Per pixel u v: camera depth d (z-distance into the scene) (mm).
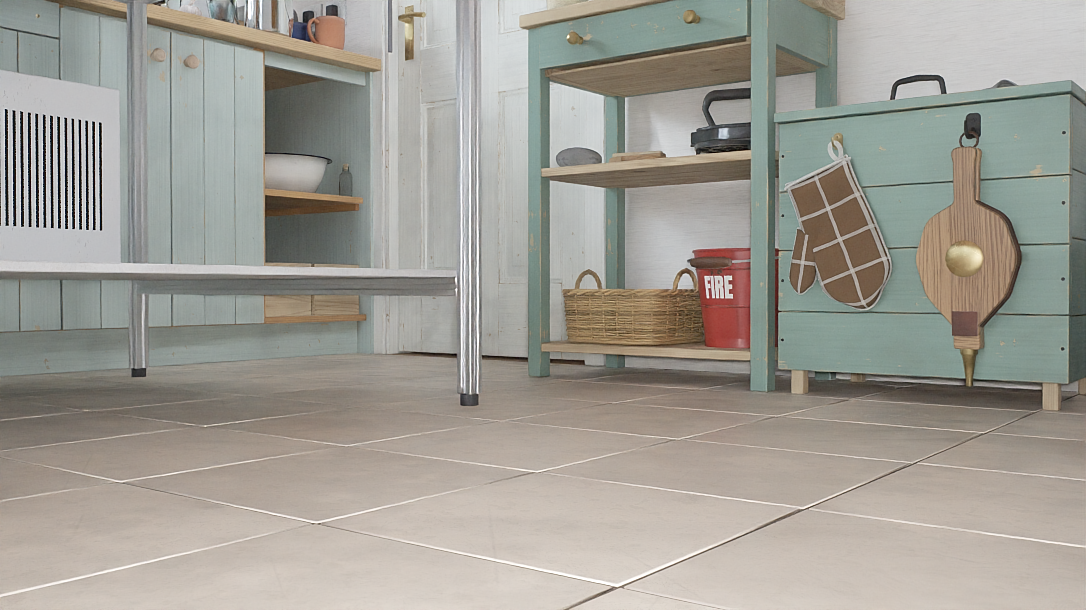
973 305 1658
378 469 1115
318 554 758
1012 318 1665
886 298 1790
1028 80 1993
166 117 2540
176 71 2561
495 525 850
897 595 657
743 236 2366
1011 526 846
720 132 2043
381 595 657
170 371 2442
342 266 3055
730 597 653
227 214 2682
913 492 988
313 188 3034
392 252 3080
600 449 1253
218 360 2734
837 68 2225
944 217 1677
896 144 1776
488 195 2876
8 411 1644
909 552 763
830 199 1823
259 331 2838
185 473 1091
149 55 2502
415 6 3040
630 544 787
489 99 2870
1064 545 784
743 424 1493
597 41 2158
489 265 2877
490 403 1754
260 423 1497
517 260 2818
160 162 2528
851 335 1828
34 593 662
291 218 3305
